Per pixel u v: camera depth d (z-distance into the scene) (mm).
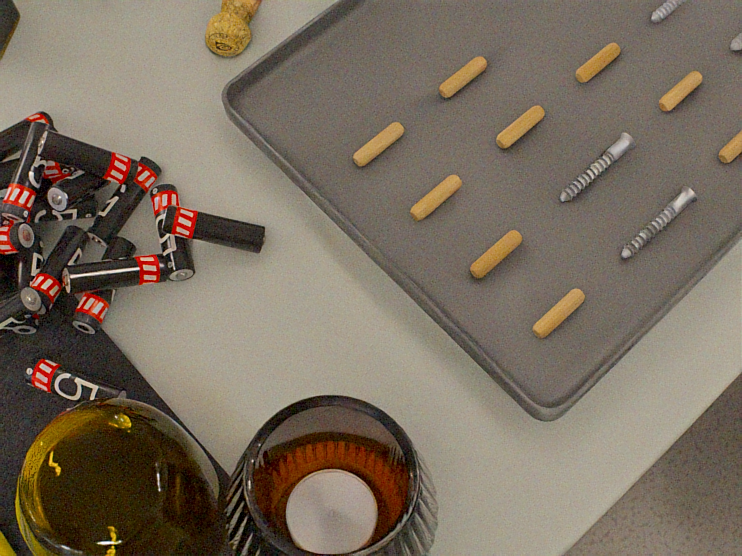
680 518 1283
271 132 513
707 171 505
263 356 475
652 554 1268
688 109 517
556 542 445
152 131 517
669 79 524
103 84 528
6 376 467
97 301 466
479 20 537
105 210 486
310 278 488
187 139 515
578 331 475
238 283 487
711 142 511
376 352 475
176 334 479
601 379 470
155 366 473
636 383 470
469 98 519
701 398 467
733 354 474
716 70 526
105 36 539
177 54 534
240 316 482
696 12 539
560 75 524
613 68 526
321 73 525
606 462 457
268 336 478
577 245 490
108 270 458
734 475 1302
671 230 493
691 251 489
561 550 444
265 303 484
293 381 470
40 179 469
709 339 477
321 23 525
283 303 484
